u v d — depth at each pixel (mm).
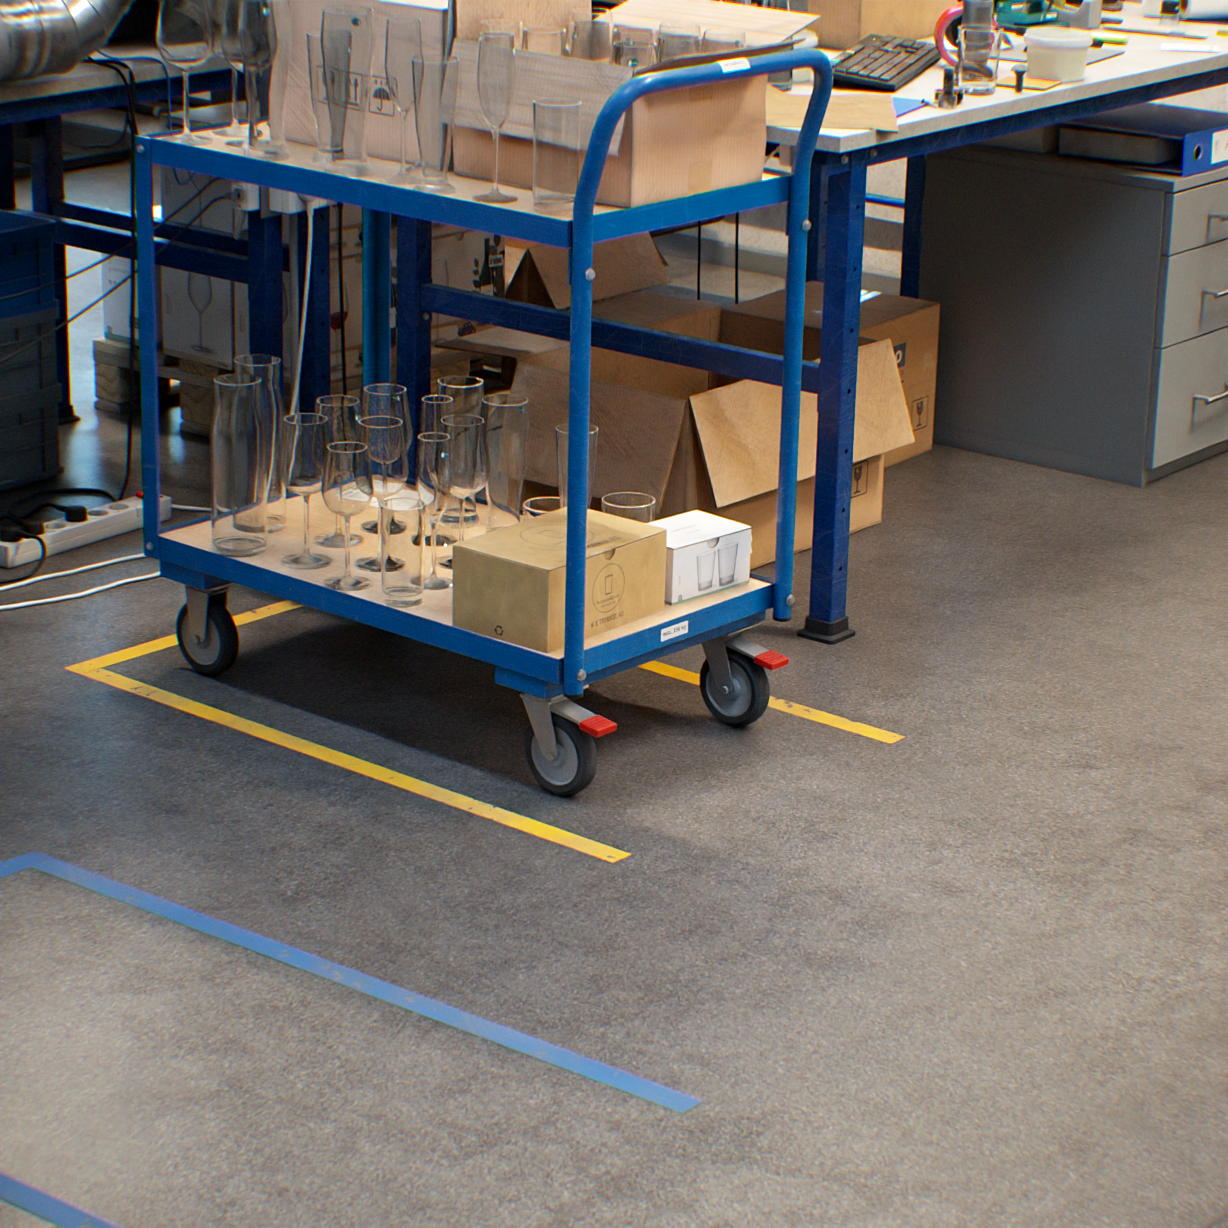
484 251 6599
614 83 4437
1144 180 6123
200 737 4873
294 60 4863
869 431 5832
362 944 4181
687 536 4852
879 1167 3647
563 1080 3830
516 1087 3810
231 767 4760
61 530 5704
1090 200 6205
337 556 5011
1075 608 5572
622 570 4701
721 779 4766
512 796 4680
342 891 4340
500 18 4687
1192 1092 3844
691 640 4829
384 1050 3893
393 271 6394
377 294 5348
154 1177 3581
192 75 5631
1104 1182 3627
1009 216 6324
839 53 5849
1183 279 6196
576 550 4496
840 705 5080
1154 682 5221
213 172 4787
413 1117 3731
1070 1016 4033
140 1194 3544
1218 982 4139
